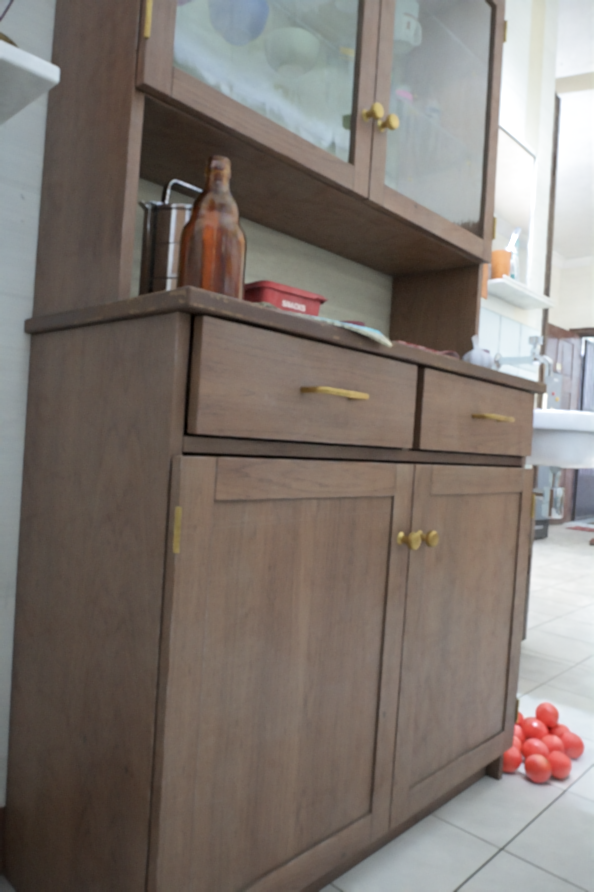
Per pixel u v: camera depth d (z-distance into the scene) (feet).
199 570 2.386
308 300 3.849
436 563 3.630
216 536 2.458
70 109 2.999
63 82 3.064
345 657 3.075
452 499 3.719
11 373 3.140
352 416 2.988
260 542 2.628
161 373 2.395
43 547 3.004
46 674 2.941
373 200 3.703
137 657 2.435
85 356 2.796
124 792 2.466
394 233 4.217
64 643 2.832
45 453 3.025
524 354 7.191
